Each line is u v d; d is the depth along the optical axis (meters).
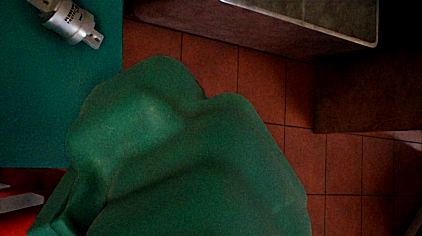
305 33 1.438
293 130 1.804
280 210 0.105
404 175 2.226
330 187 1.916
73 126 0.117
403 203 2.213
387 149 2.154
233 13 1.287
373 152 2.092
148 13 1.330
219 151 0.098
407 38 1.664
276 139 1.750
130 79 0.119
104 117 0.114
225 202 0.086
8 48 0.453
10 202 1.200
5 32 0.452
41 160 0.467
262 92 1.717
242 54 1.668
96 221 0.096
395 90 1.677
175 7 1.270
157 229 0.083
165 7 1.285
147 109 0.110
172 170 0.099
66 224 0.101
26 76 0.462
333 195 1.925
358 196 2.019
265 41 1.533
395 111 1.671
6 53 0.452
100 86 0.125
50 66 0.476
